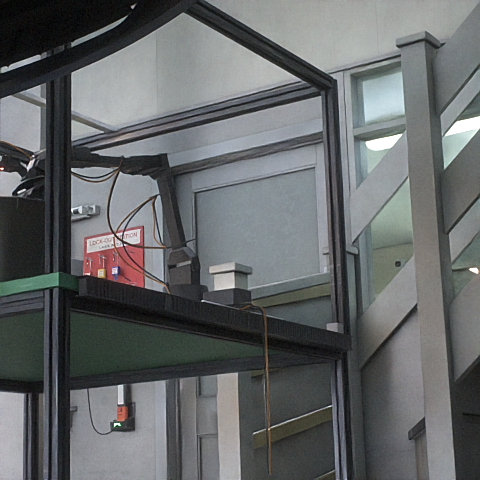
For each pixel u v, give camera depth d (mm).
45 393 2375
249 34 3234
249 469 4067
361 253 4993
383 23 5107
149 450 5426
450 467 3557
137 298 2563
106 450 5570
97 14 2111
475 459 3849
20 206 2723
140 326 2942
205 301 2859
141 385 5518
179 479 5375
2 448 4443
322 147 5266
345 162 5094
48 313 2409
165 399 5407
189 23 5737
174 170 5670
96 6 2140
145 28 1916
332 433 4655
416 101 3840
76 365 3657
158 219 5616
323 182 5231
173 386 5462
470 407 3835
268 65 5421
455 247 4699
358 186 5067
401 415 4738
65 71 2081
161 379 3763
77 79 6105
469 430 3844
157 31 5847
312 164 5287
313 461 4500
